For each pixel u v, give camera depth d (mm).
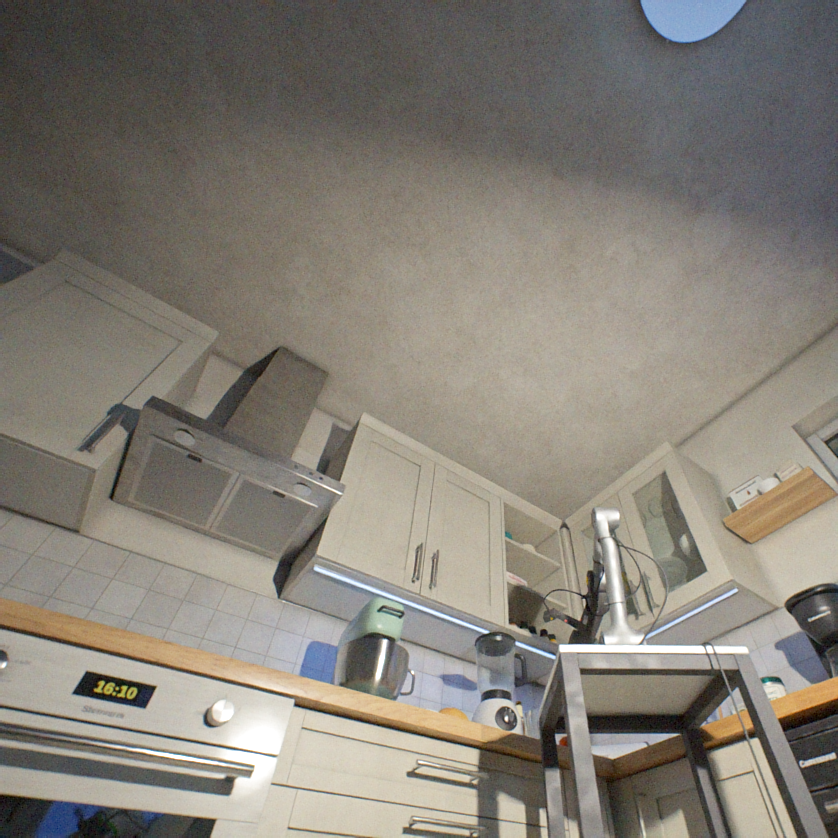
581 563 2376
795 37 1507
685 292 2066
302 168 1719
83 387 1383
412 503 1978
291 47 1496
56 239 1861
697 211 1847
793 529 1922
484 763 1190
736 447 2334
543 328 2165
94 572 1396
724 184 1785
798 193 1812
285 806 881
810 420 2124
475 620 1836
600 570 1445
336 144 1673
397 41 1493
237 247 1898
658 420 2540
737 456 2305
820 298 2098
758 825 1096
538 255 1946
